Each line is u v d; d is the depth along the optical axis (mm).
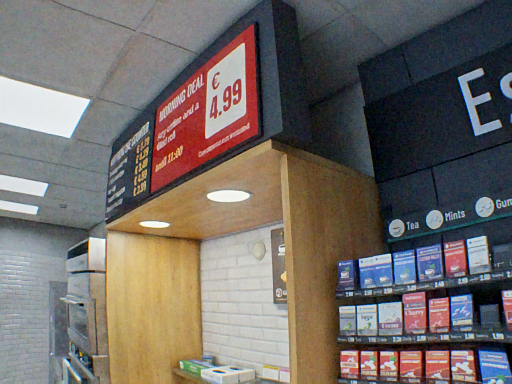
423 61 1235
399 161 1262
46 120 1800
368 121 1401
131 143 1865
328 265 1015
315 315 928
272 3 1073
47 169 2599
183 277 2373
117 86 1587
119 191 1900
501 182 946
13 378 3931
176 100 1473
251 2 1130
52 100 1604
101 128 2002
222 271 2269
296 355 844
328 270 1010
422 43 1242
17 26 1075
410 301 771
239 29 1197
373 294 875
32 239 4612
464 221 1020
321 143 1787
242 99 1077
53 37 1161
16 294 4221
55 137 2045
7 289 4151
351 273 952
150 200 1561
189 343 2257
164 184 1417
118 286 2031
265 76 1026
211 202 1509
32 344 4182
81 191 3260
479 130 996
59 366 3419
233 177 1195
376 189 1333
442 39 1168
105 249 2056
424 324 746
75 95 1593
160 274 2259
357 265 974
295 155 1030
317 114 1839
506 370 581
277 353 1774
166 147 1464
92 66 1398
